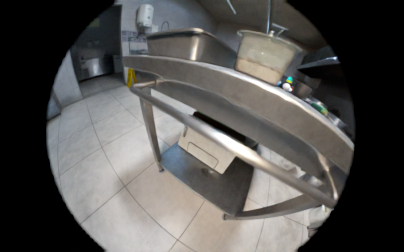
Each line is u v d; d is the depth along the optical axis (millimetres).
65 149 574
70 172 465
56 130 650
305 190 71
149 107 374
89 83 2112
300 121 88
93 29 1586
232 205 510
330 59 762
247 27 3099
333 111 1140
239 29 3332
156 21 1737
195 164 702
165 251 352
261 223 560
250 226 544
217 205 501
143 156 868
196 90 186
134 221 448
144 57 178
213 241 451
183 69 144
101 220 355
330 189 72
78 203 343
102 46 2360
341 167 62
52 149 472
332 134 65
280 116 101
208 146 668
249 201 716
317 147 83
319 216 415
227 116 177
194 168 675
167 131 1209
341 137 57
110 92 1777
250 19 2446
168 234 446
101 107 1292
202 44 166
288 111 93
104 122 1061
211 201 516
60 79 752
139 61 194
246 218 377
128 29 1383
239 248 410
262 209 309
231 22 3253
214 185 601
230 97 128
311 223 455
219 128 673
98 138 853
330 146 70
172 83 211
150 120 415
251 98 112
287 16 1313
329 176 87
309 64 1597
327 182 84
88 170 571
